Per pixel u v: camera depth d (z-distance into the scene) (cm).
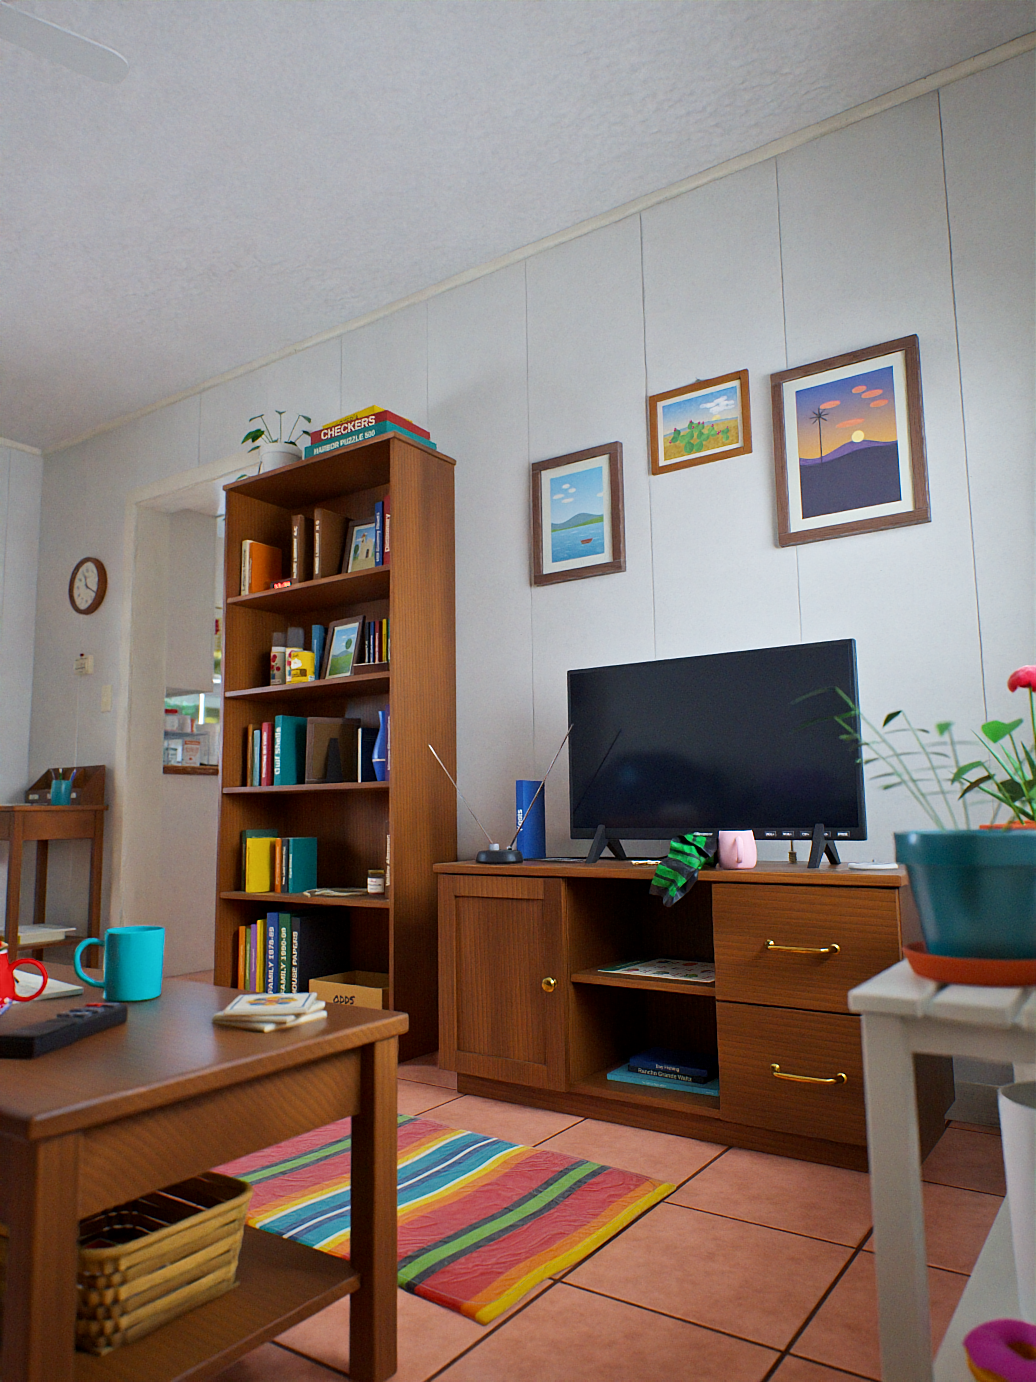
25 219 281.7
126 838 392.6
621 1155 189.7
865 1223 157.1
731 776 217.5
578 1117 213.6
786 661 212.6
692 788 222.7
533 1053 217.8
